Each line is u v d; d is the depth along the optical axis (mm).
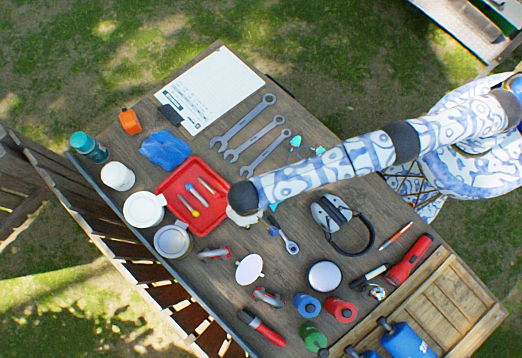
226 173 1216
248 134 1231
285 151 1204
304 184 746
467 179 931
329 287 1067
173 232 1135
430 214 1552
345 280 1106
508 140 929
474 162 934
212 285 1158
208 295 1154
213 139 1234
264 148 1215
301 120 1216
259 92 1253
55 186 1336
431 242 1061
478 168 930
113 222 1683
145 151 1241
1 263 2050
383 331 1049
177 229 1128
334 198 1081
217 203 1200
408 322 1043
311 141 1199
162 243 1133
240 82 1262
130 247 1505
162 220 1216
